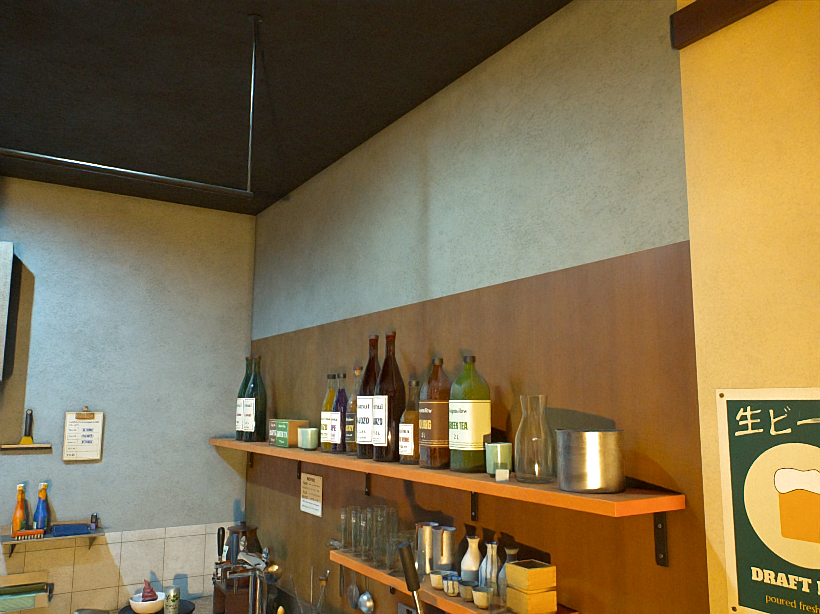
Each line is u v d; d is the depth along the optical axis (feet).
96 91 7.433
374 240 8.386
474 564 5.777
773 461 3.979
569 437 4.582
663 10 4.916
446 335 6.914
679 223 4.659
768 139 4.164
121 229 11.037
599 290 5.224
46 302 10.329
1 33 6.276
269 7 5.844
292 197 10.844
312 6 5.826
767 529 3.977
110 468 10.542
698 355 4.456
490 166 6.512
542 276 5.777
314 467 9.350
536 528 5.602
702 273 4.478
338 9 5.868
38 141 8.861
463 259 6.767
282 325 10.778
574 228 5.501
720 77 4.478
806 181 3.947
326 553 8.832
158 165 9.732
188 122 8.240
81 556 10.190
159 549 10.790
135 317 10.997
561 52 5.794
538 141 5.955
